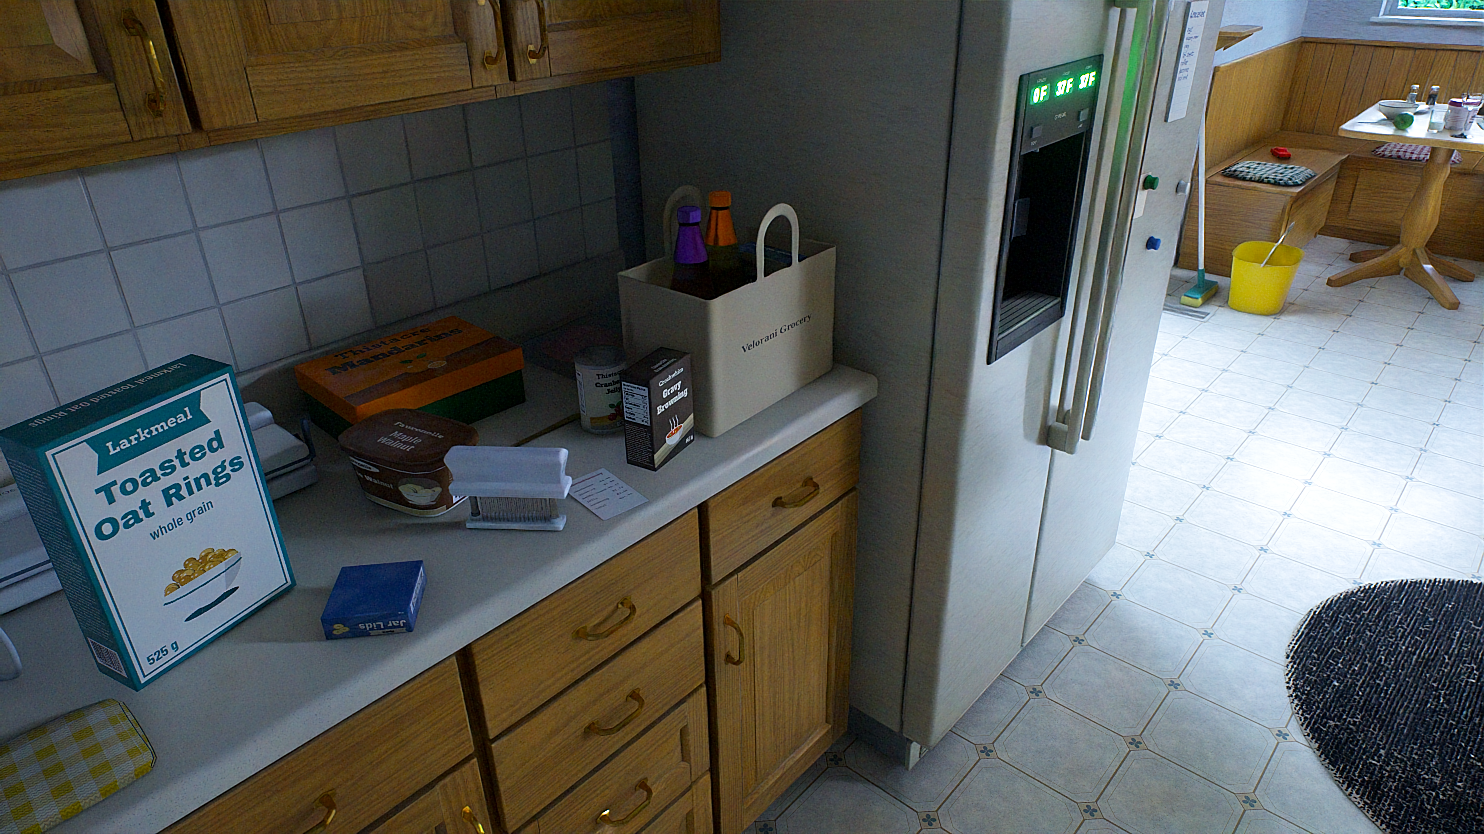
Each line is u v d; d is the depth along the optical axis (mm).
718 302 1279
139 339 1270
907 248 1464
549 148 1675
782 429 1386
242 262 1340
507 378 1440
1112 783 1915
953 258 1415
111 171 1188
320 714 918
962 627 1779
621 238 1881
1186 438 3161
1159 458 3049
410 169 1489
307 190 1378
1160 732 2032
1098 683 2165
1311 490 2864
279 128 1045
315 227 1403
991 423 1590
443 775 1097
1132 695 2129
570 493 1237
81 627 927
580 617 1184
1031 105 1340
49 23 853
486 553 1124
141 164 1210
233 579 1000
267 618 1026
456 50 1152
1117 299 1703
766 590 1514
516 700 1142
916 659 1783
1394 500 2806
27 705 917
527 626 1117
